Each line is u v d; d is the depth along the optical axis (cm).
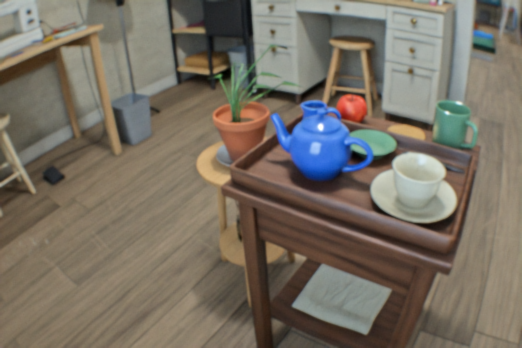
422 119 198.2
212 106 253.0
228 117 96.6
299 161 63.7
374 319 86.9
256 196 64.5
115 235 145.3
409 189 54.2
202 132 219.6
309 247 66.7
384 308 89.4
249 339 103.2
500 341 89.4
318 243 64.9
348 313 88.2
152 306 114.5
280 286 120.4
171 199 164.8
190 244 139.7
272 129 217.3
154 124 235.1
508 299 102.3
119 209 160.2
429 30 168.5
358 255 60.8
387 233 53.2
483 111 232.3
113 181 180.2
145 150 205.7
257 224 72.0
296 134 63.6
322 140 60.8
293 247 69.2
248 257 77.5
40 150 212.1
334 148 61.0
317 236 64.2
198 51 313.6
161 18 267.3
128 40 248.7
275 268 127.4
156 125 233.4
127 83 261.0
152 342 102.3
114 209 160.3
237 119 96.4
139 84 271.1
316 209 59.1
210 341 102.9
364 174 67.1
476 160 70.2
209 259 132.6
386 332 83.0
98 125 243.0
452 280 114.2
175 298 117.5
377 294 93.0
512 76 309.6
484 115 226.5
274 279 123.1
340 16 238.5
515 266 114.0
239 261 107.7
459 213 51.4
